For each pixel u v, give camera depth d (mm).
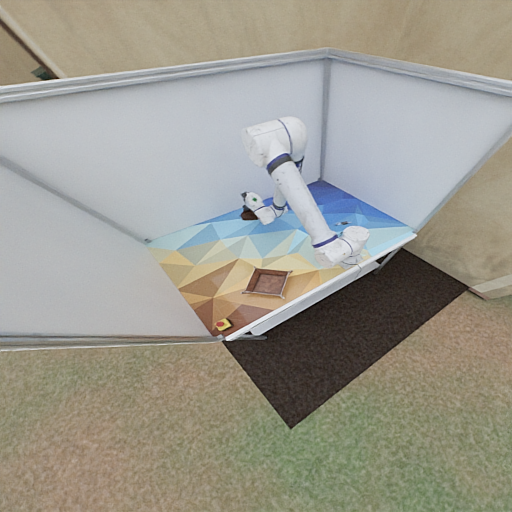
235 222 1302
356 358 1643
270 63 794
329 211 1367
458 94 687
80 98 629
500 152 1117
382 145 1018
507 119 647
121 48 625
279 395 1495
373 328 1784
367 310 1881
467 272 1912
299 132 563
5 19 662
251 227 1277
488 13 827
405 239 1227
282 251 1165
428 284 2044
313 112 1082
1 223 449
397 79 777
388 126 930
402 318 1838
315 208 693
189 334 731
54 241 546
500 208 1320
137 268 834
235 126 934
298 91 953
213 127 890
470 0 835
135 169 865
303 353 1663
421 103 778
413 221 1233
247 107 895
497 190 1258
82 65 612
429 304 1918
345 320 1825
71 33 560
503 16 809
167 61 697
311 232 764
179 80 712
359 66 837
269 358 1640
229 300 987
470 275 1913
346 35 924
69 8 530
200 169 1014
